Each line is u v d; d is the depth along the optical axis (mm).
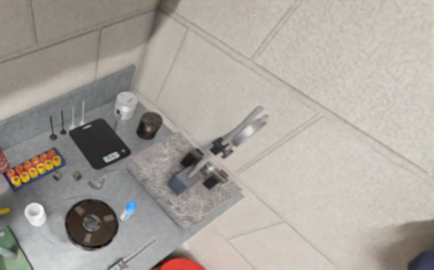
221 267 866
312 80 374
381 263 428
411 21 273
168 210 519
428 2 258
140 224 528
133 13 507
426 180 330
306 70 374
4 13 364
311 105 394
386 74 309
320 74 363
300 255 561
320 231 491
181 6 485
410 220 365
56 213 534
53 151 583
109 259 490
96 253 495
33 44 434
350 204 420
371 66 316
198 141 642
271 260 645
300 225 521
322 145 409
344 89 349
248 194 593
